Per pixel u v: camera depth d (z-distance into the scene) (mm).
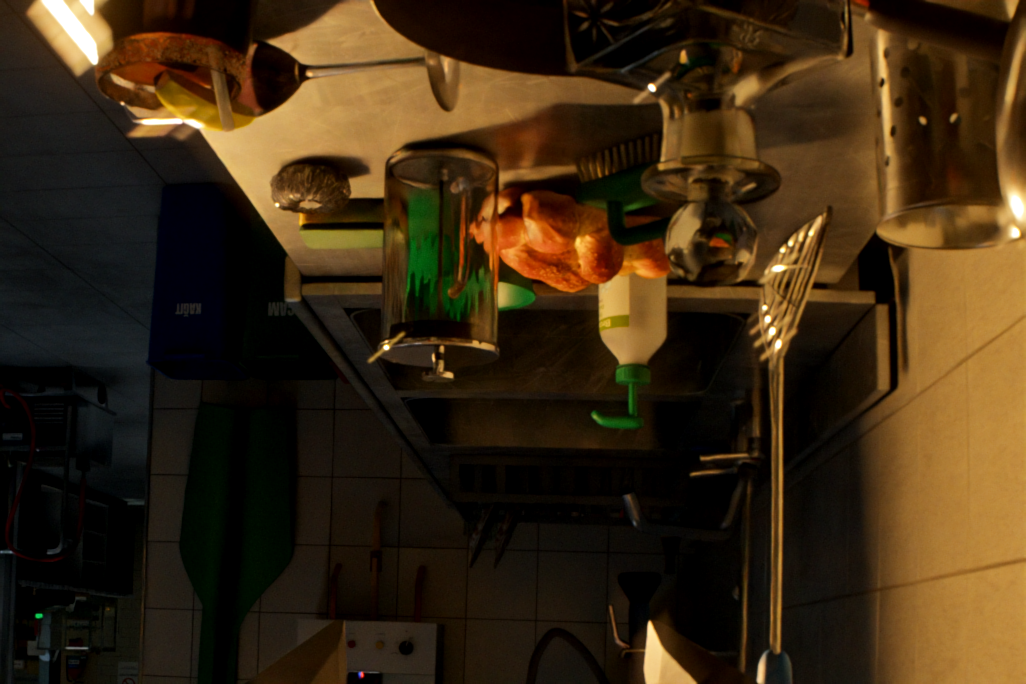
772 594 819
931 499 1415
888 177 854
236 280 4138
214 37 711
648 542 4105
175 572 4383
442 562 4223
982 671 1214
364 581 4267
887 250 1611
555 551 4160
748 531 2232
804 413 2074
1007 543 1150
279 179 1284
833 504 1970
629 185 1173
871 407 1716
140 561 15312
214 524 4233
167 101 753
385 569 4256
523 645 4167
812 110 1065
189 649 4365
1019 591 1113
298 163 1284
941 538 1372
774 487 821
